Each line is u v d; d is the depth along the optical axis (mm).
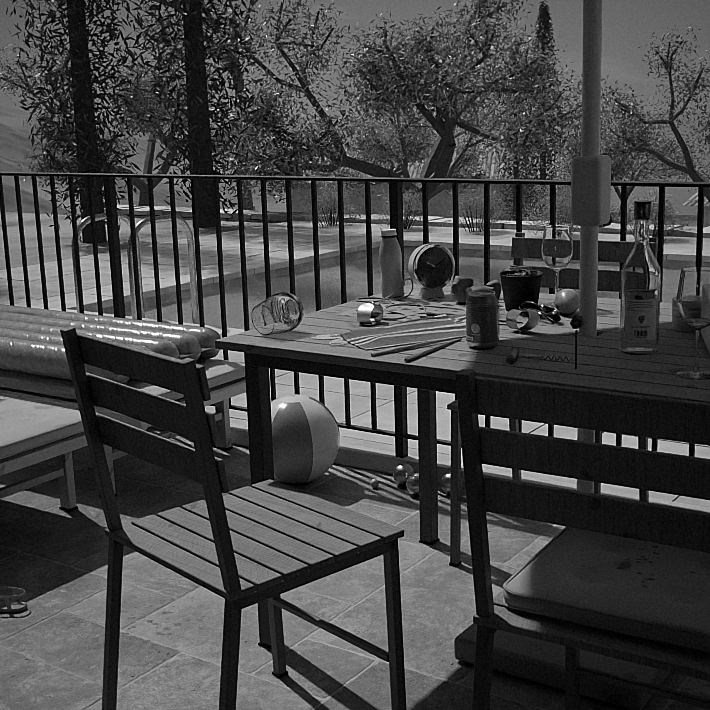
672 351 2235
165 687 2470
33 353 3799
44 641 2703
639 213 2169
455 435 2989
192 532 2150
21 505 3639
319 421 3642
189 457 1871
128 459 4080
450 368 2154
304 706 2374
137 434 1990
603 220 2351
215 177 4018
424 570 3038
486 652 1757
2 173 4678
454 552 3053
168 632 2729
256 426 2515
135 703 2408
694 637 1611
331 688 2444
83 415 2082
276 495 2328
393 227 3637
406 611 2799
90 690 2467
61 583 3030
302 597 2897
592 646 1653
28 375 3888
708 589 1738
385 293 2921
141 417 1957
